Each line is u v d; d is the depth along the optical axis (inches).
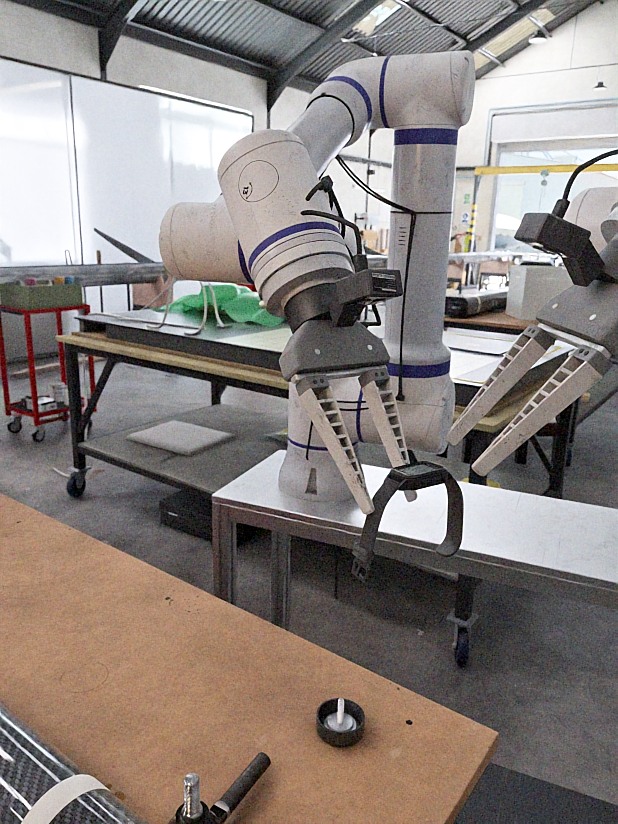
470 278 751.21
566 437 120.93
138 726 31.15
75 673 34.67
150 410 212.65
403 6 517.57
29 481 152.05
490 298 193.54
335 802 27.35
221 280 32.14
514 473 166.36
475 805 58.06
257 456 136.61
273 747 30.14
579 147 668.51
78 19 404.20
